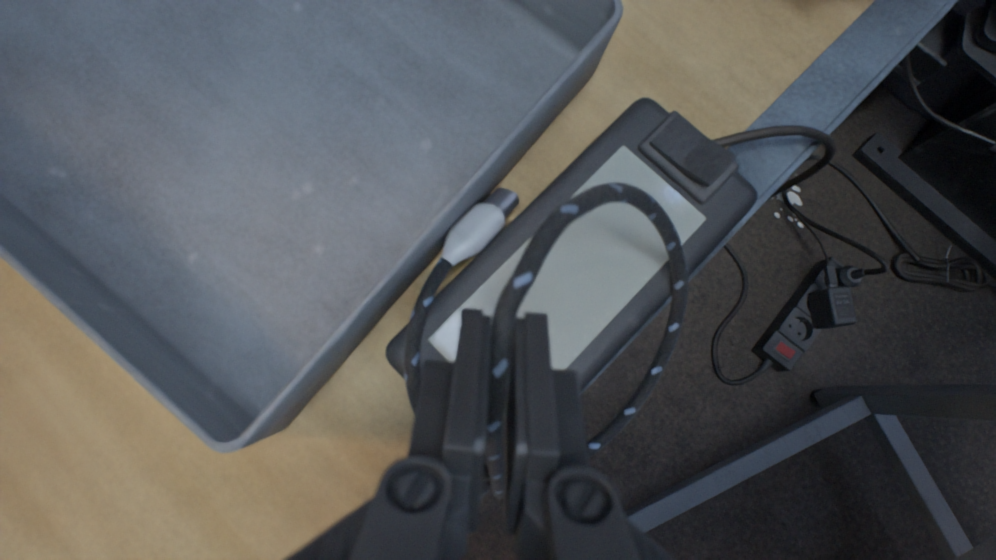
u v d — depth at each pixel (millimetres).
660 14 239
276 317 205
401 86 225
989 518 881
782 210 974
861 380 919
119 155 216
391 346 188
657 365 206
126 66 223
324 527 195
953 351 933
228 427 175
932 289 953
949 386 660
